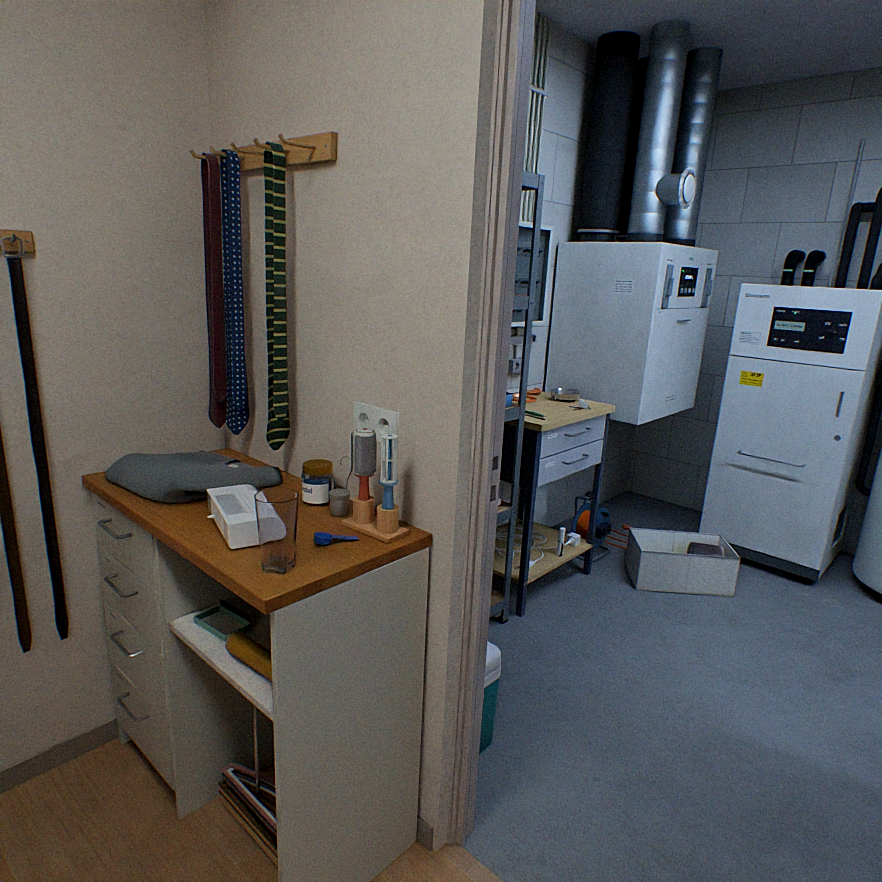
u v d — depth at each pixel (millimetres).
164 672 1575
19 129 1455
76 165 1554
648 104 2791
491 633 2620
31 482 1634
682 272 2996
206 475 1575
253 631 1507
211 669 1654
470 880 1556
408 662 1462
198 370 1904
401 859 1602
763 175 3542
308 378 1654
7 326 1521
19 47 1423
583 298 3087
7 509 1576
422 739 1585
